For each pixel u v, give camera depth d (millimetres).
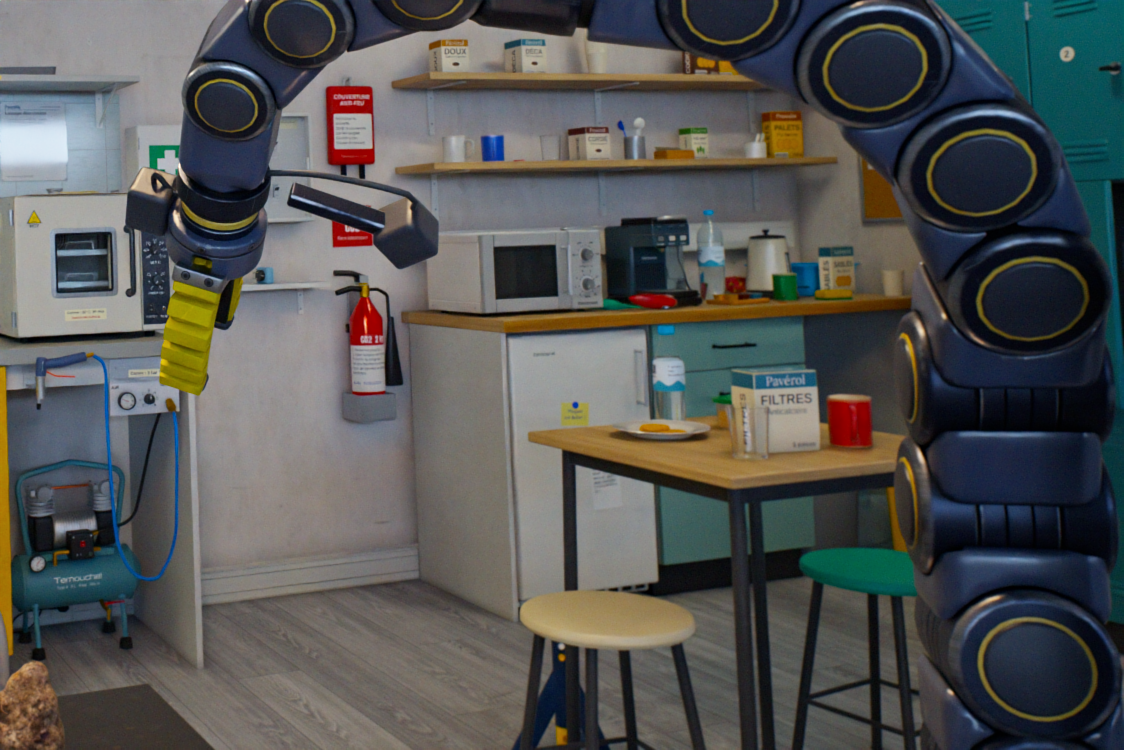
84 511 3881
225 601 4252
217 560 4298
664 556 4115
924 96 478
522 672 3500
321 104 4512
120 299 3702
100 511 3875
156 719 1217
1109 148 3461
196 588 3622
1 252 3793
